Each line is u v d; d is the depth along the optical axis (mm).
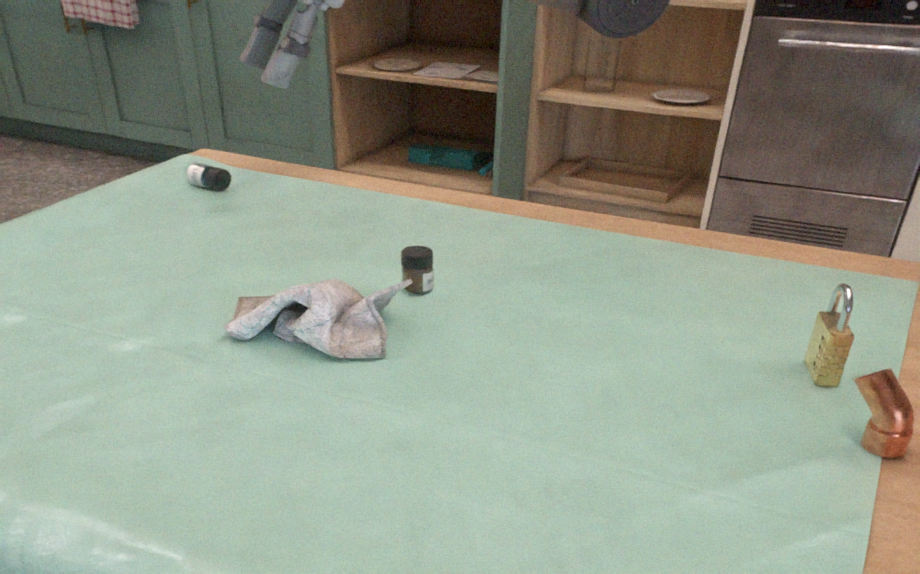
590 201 3143
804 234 2659
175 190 1030
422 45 3372
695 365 706
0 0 3479
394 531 537
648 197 3061
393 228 942
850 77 2402
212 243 904
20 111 3725
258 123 3274
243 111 3275
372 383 679
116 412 643
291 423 633
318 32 2979
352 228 941
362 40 3157
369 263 866
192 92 3316
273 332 739
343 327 731
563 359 712
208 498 560
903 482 585
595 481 579
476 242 913
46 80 3591
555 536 535
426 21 3379
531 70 2966
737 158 2622
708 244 913
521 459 598
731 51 3001
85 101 3563
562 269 857
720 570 513
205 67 3236
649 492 570
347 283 789
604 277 843
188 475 581
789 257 887
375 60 3156
